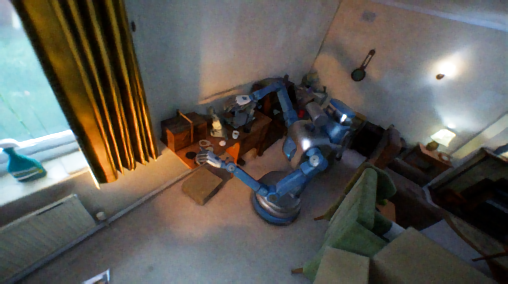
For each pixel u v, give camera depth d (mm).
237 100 1401
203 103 1638
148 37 976
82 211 1160
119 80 870
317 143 1263
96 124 833
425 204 1825
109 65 746
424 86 2851
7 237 887
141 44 967
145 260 1341
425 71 2777
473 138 2724
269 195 1327
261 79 2295
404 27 2732
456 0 1918
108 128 914
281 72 2688
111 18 681
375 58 3098
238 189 2073
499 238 2462
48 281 1129
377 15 2867
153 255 1378
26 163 835
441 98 2784
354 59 3294
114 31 710
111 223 1477
